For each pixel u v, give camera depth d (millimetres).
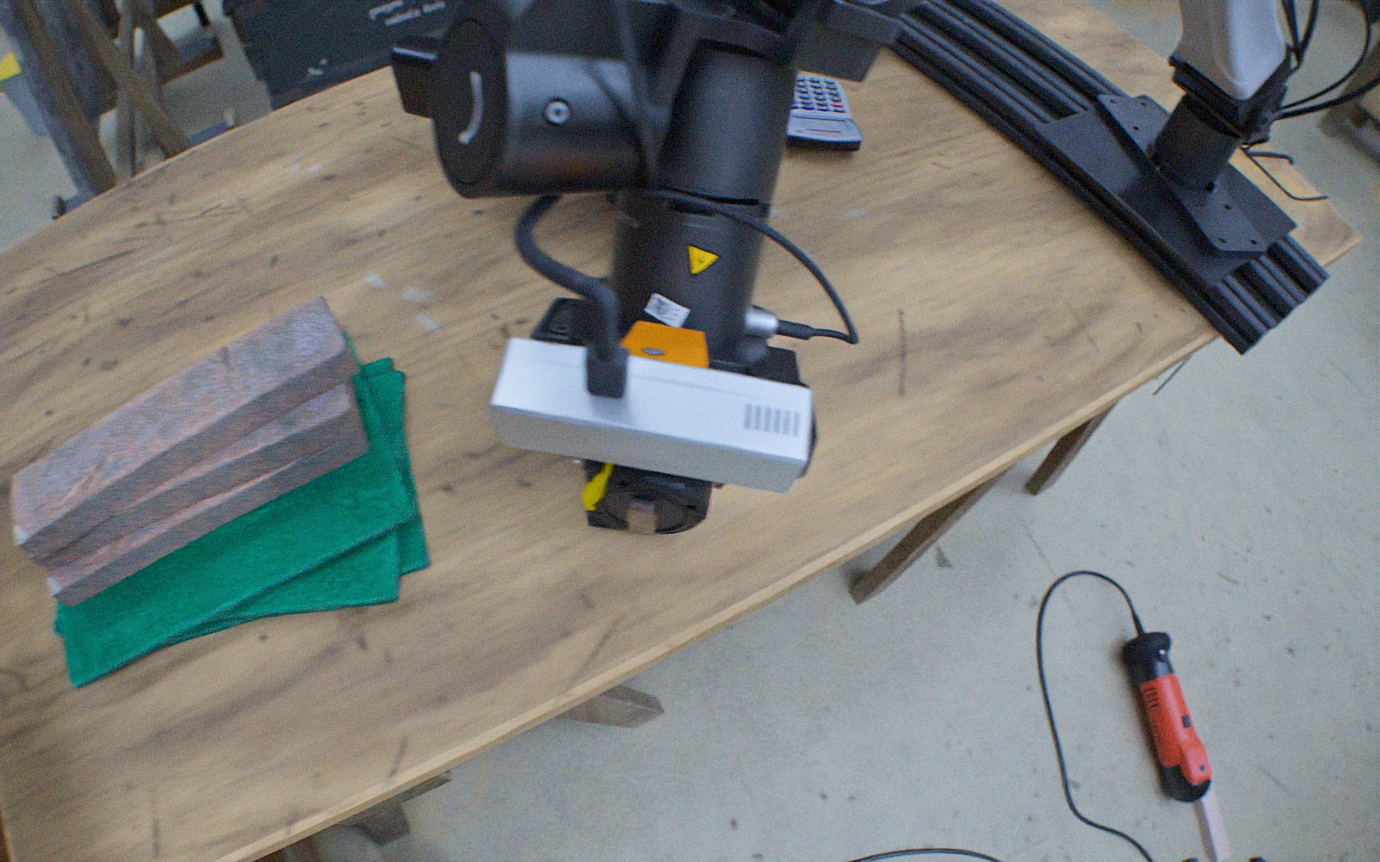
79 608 356
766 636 1094
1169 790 943
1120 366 451
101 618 354
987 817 970
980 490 852
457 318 465
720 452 200
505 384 201
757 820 980
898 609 1109
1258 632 1075
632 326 262
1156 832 944
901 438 425
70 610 356
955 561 1142
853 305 469
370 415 407
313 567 371
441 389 441
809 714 1043
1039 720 1029
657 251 242
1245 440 1248
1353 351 1371
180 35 1985
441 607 382
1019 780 991
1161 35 2006
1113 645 1075
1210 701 1028
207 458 346
